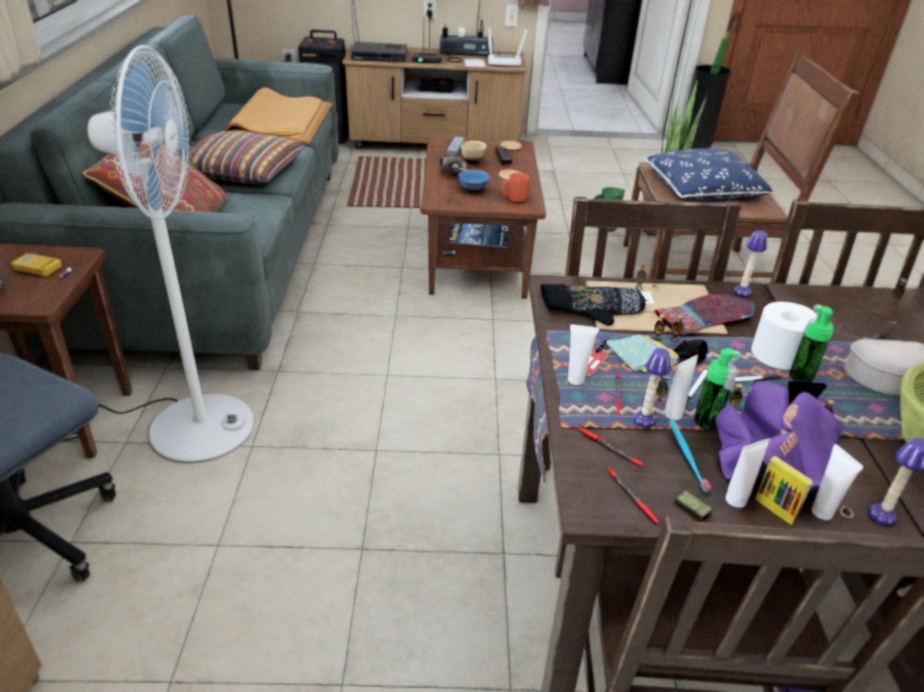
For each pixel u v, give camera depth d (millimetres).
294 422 2550
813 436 1412
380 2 4441
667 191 3183
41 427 1805
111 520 2183
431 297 3232
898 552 1046
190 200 2627
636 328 1736
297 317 3065
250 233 2422
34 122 2551
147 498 2254
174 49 3280
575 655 1491
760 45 4577
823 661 1269
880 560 1060
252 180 2964
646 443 1426
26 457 1757
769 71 4664
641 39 5375
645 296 1853
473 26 4513
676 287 1895
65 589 1994
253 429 2515
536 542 2177
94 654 1850
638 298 1797
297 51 4603
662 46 4930
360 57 4233
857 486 1359
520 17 4483
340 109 4473
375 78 4280
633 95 5529
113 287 2500
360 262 3452
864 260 3660
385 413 2606
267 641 1892
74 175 2458
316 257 3475
